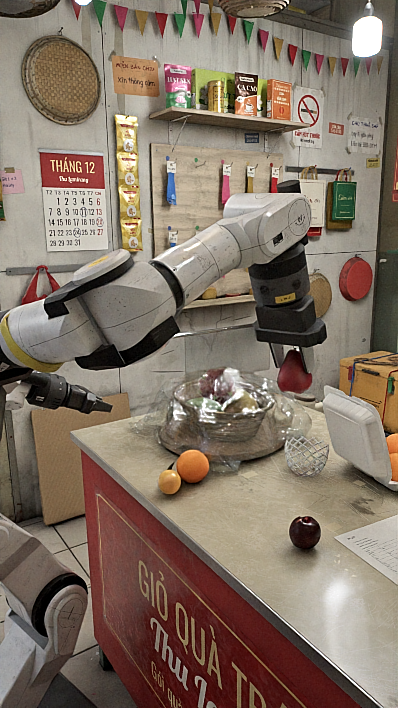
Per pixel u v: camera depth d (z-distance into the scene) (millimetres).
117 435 1520
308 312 801
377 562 932
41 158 2315
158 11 2479
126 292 616
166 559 1161
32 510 2615
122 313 628
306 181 3082
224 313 3032
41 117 2286
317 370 3553
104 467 1355
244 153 2875
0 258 2305
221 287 2963
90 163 2437
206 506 1128
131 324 633
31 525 2562
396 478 1161
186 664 1151
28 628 1238
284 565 929
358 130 3329
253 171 2896
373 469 1130
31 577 1149
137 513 1262
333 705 757
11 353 728
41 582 1171
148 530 1222
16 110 2226
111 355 644
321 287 3356
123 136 2470
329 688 759
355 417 1110
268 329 838
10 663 1190
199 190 2765
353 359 3421
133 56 2455
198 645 1089
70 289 620
